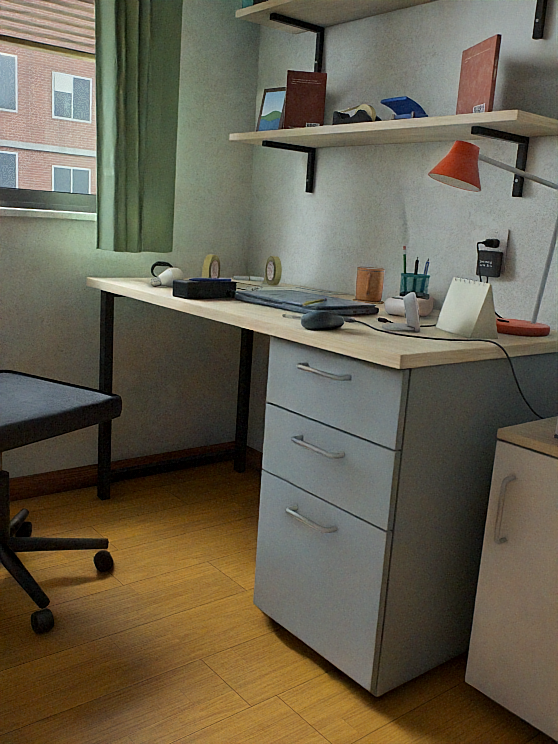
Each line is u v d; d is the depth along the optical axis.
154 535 2.210
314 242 2.489
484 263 1.913
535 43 1.794
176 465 2.608
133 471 2.500
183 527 2.281
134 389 2.603
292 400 1.583
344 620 1.503
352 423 1.440
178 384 2.716
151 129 2.301
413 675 1.541
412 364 1.317
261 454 2.800
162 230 2.393
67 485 2.500
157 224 2.379
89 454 2.542
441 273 2.074
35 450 2.414
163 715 1.422
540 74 1.790
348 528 1.472
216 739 1.367
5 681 1.491
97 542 1.947
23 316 2.299
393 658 1.482
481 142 1.937
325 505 1.523
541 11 1.752
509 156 1.874
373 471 1.404
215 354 2.794
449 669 1.636
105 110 2.177
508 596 1.424
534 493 1.361
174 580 1.948
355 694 1.526
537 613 1.376
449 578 1.552
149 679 1.529
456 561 1.556
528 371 1.583
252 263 2.776
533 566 1.375
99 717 1.405
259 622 1.773
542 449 1.341
